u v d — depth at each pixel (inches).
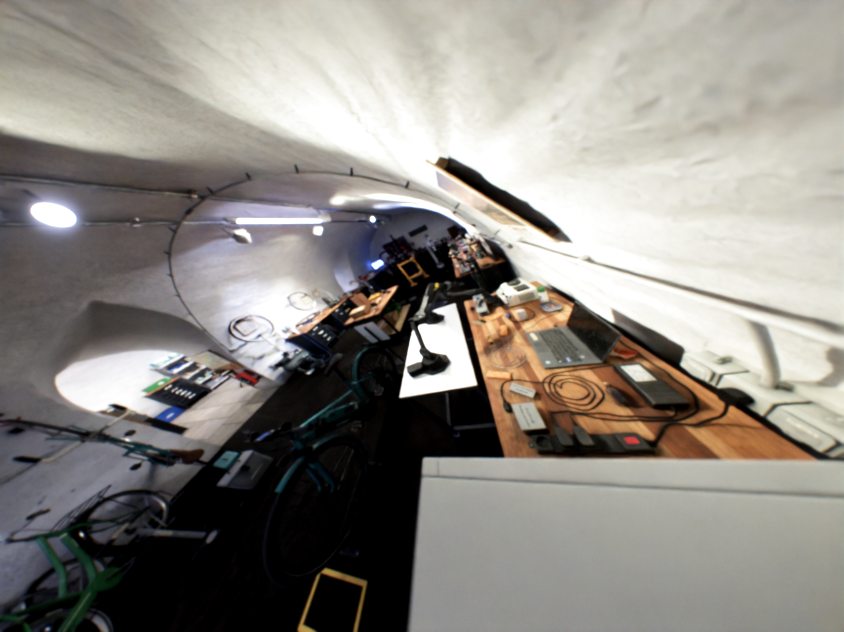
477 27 6.48
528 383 33.90
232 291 122.99
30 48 17.29
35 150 31.80
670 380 25.71
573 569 7.21
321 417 54.82
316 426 51.72
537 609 6.83
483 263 111.06
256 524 59.71
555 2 5.09
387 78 11.64
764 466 7.42
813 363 14.21
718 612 5.66
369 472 59.16
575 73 6.73
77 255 58.00
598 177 11.71
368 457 63.71
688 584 6.16
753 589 5.73
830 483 6.61
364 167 49.39
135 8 12.77
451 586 8.01
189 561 58.35
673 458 19.84
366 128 21.43
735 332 17.62
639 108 6.57
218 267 106.45
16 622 42.61
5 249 46.47
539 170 14.14
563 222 22.27
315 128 27.18
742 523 6.65
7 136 28.19
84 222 50.33
